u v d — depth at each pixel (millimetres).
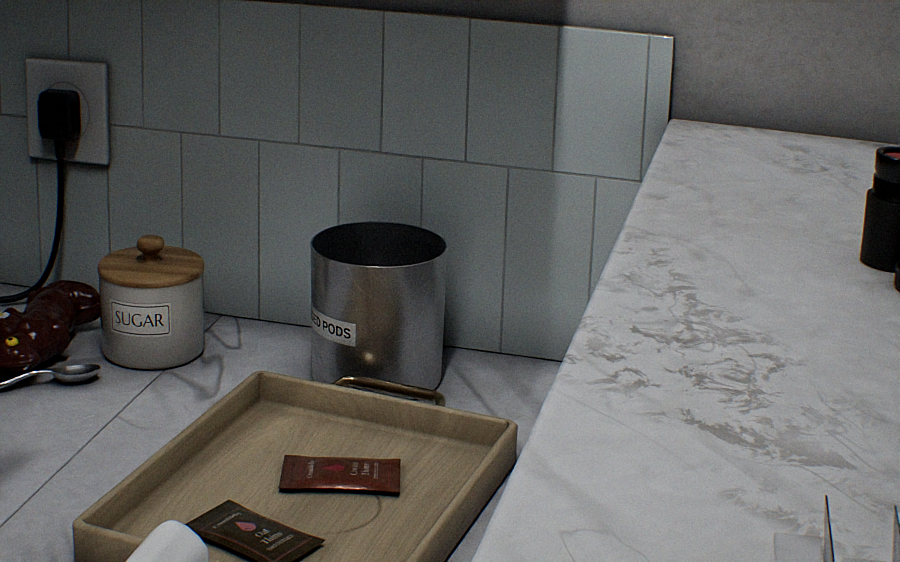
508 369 1284
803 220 979
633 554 573
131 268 1253
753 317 811
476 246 1293
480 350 1320
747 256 906
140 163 1354
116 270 1248
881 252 888
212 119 1325
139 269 1251
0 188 1400
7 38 1356
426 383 1220
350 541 990
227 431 1132
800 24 1183
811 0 1175
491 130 1262
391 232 1276
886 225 883
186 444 1074
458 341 1321
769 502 615
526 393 1239
